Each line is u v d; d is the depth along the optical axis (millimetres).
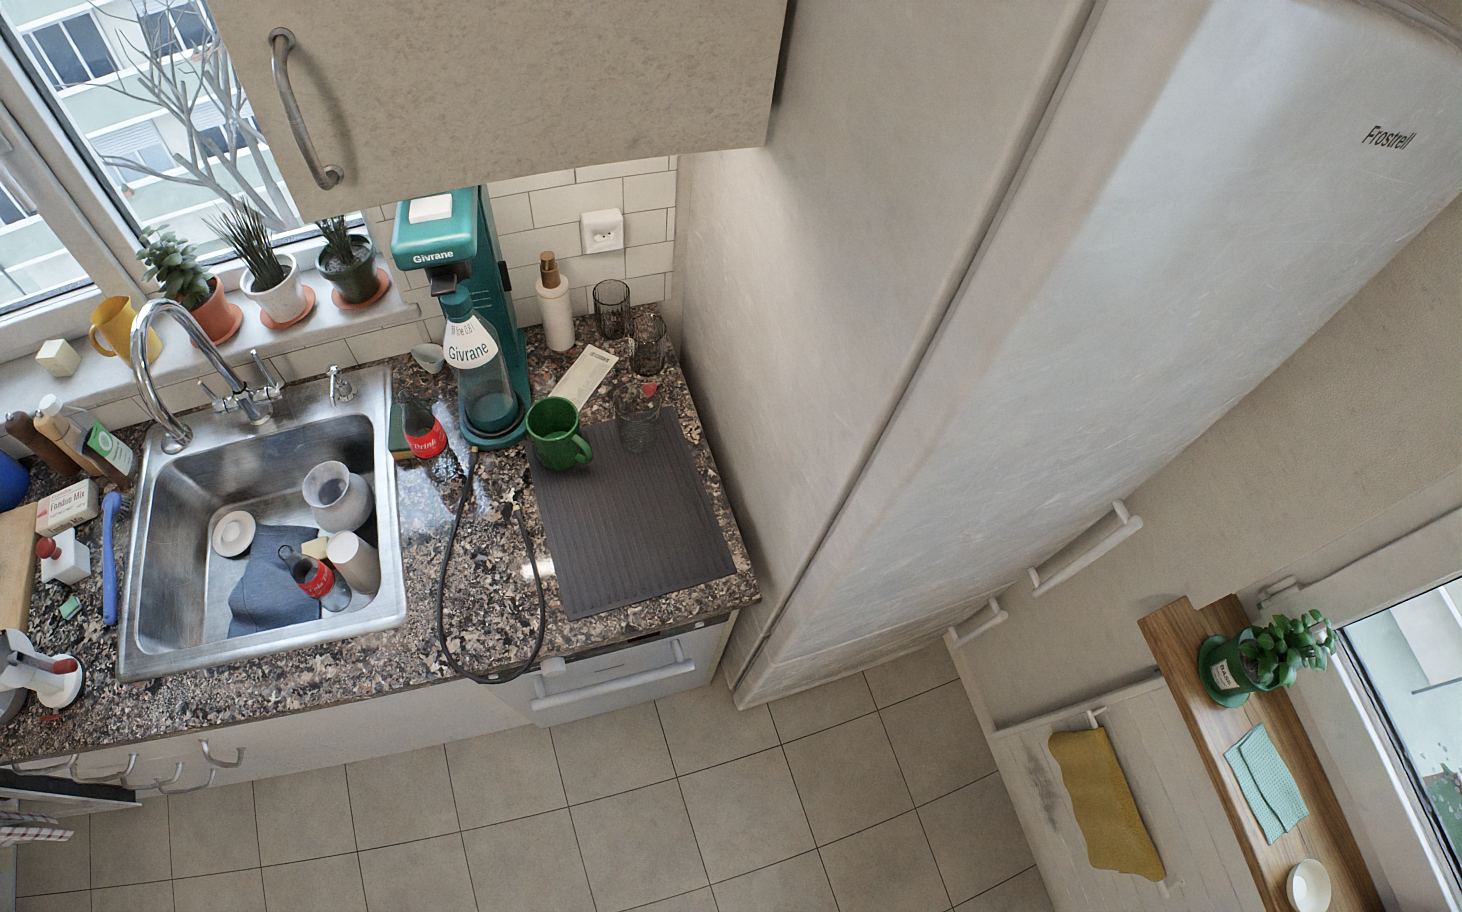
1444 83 259
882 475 584
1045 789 1347
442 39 418
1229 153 277
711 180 863
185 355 928
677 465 1031
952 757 1667
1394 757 683
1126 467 782
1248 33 207
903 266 467
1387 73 243
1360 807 721
